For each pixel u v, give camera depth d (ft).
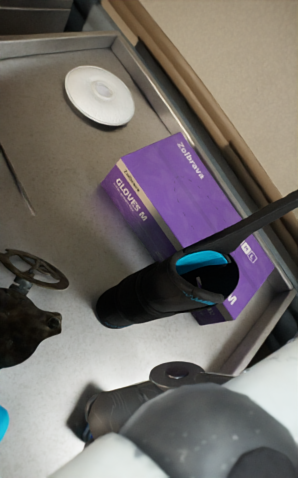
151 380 0.340
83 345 1.079
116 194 1.307
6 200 1.118
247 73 1.513
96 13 1.869
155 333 1.236
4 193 1.123
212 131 1.786
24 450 0.876
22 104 1.292
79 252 1.191
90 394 1.033
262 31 1.367
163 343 1.239
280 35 1.327
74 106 1.432
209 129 1.794
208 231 1.283
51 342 1.029
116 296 1.028
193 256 0.895
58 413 0.962
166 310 0.840
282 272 1.627
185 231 1.217
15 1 1.522
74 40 1.486
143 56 1.881
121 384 1.098
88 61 1.588
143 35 1.778
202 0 1.477
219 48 1.543
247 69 1.503
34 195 1.179
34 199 1.174
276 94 1.468
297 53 1.316
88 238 1.232
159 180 1.242
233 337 1.433
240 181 1.822
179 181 1.299
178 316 1.320
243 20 1.398
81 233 1.224
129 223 1.344
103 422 0.296
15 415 0.899
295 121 1.468
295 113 1.450
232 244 0.854
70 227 1.209
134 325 1.202
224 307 1.190
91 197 1.306
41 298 1.062
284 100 1.456
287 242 1.787
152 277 0.809
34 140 1.262
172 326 1.287
